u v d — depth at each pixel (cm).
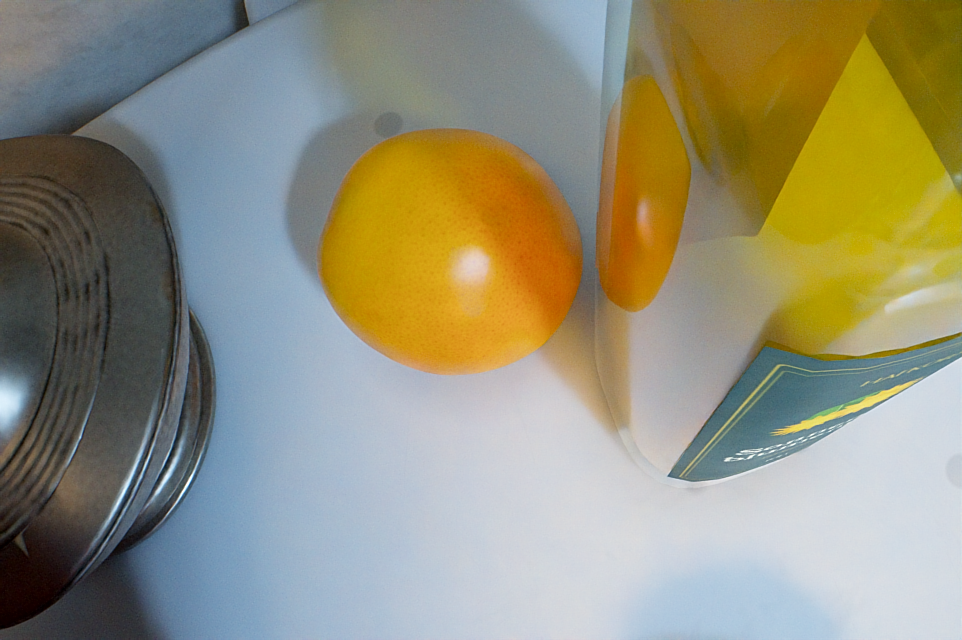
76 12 22.1
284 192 21.0
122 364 13.6
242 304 20.4
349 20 22.0
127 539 18.5
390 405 21.4
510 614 21.7
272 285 20.7
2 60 21.9
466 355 18.1
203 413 19.6
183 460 19.0
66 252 12.8
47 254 12.6
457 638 21.2
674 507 23.2
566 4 24.0
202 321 20.1
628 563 22.7
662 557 23.0
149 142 19.8
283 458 20.4
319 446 20.7
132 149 19.6
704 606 23.1
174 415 15.3
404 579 21.0
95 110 27.4
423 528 21.3
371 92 22.0
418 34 22.6
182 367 15.4
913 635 24.7
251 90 20.9
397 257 15.9
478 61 23.0
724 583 23.4
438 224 16.0
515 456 22.2
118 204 13.8
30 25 21.4
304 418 20.7
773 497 24.0
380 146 16.4
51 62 23.2
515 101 23.2
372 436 21.2
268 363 20.5
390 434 21.3
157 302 14.1
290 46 21.4
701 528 23.4
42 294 12.4
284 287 20.8
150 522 18.8
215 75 20.6
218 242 20.4
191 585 19.3
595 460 22.8
